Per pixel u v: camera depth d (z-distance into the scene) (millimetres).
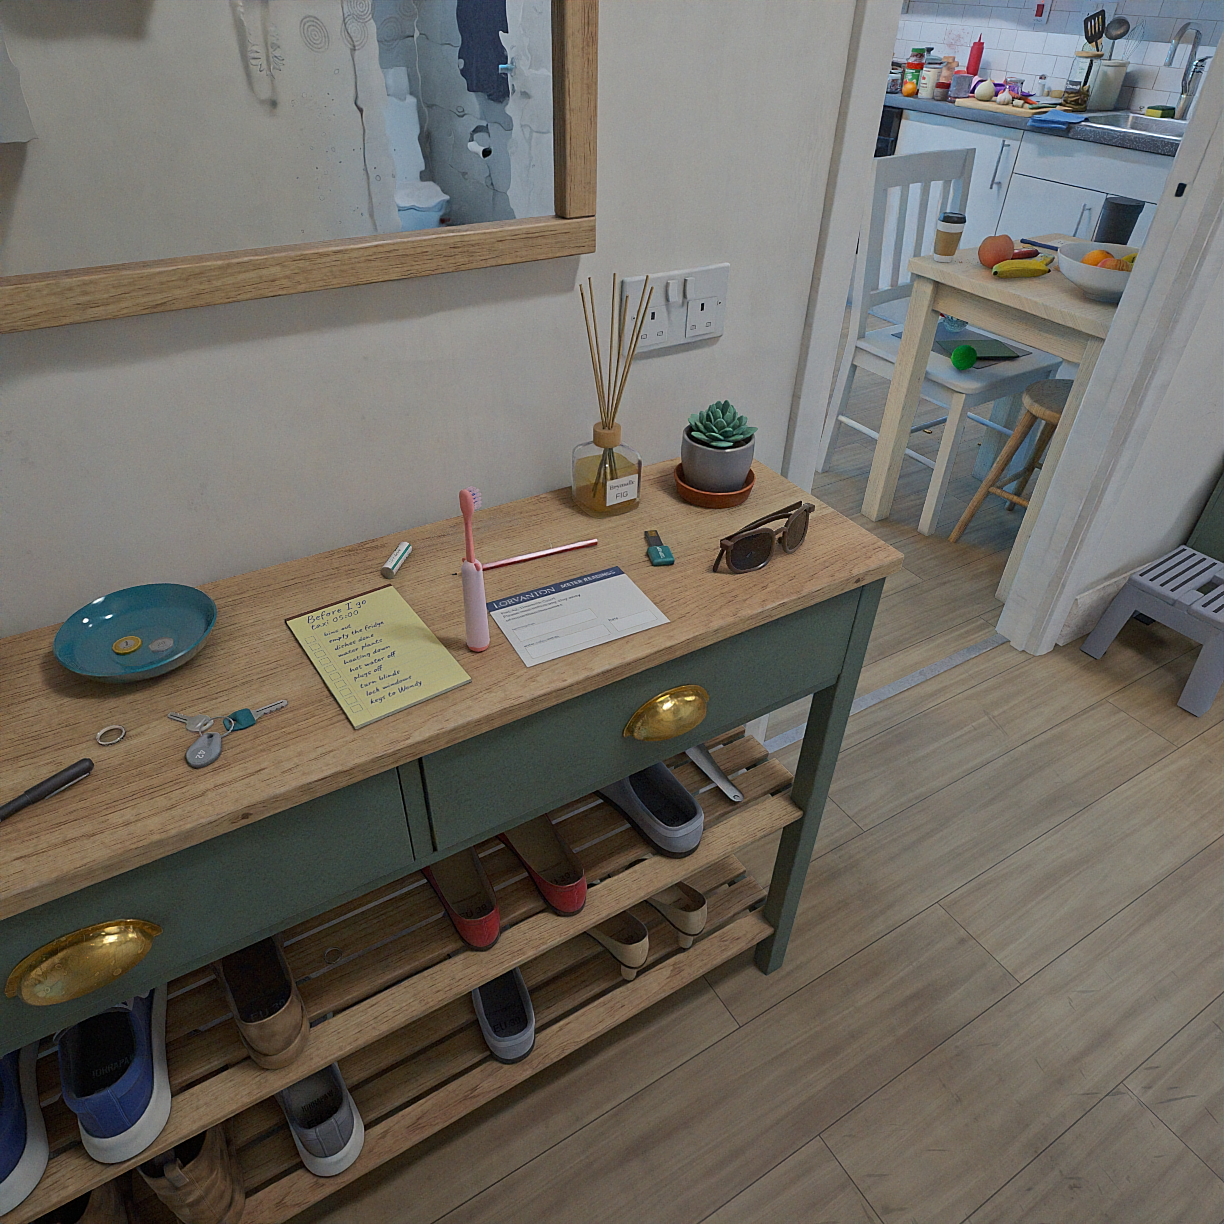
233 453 817
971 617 2202
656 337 989
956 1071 1292
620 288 942
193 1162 896
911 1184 1171
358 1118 1081
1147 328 1619
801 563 899
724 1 831
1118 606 1998
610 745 837
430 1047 1301
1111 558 2033
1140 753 1831
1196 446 1945
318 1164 1033
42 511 757
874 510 2553
